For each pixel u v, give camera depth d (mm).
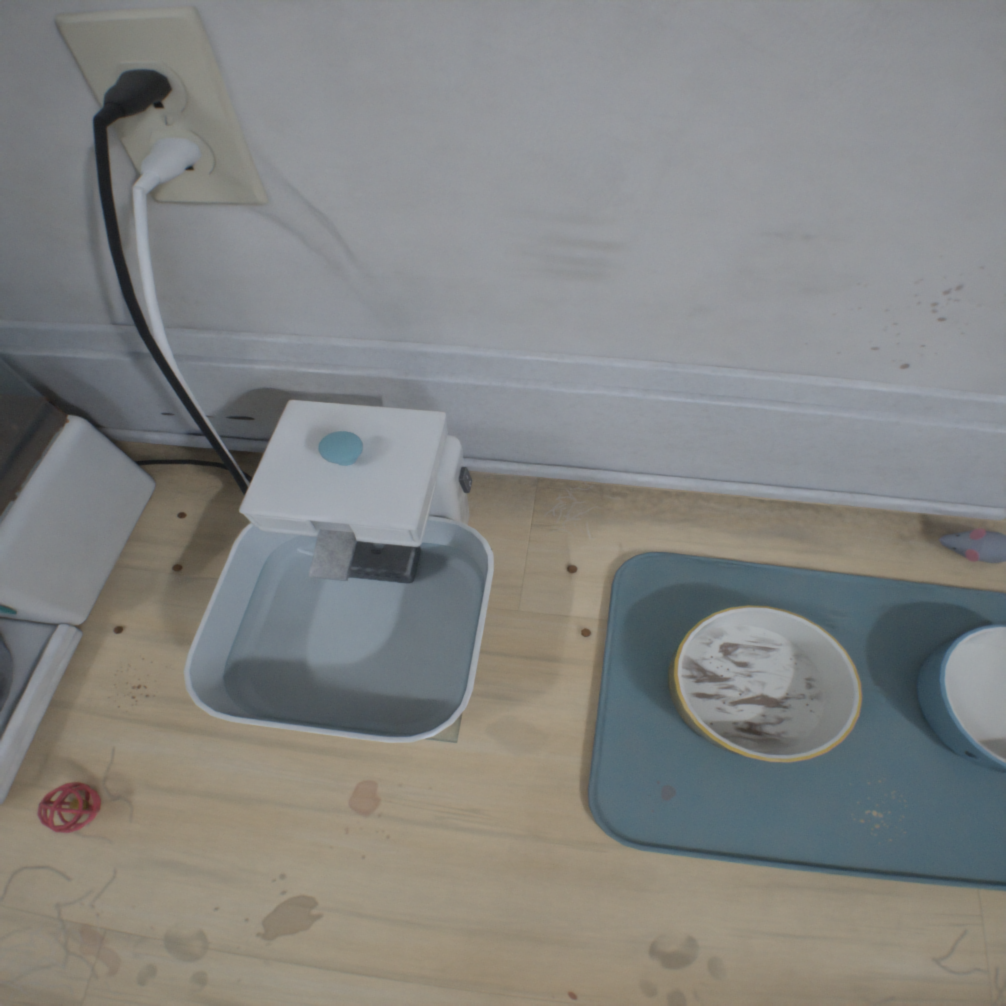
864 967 366
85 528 471
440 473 404
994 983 357
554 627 495
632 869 400
